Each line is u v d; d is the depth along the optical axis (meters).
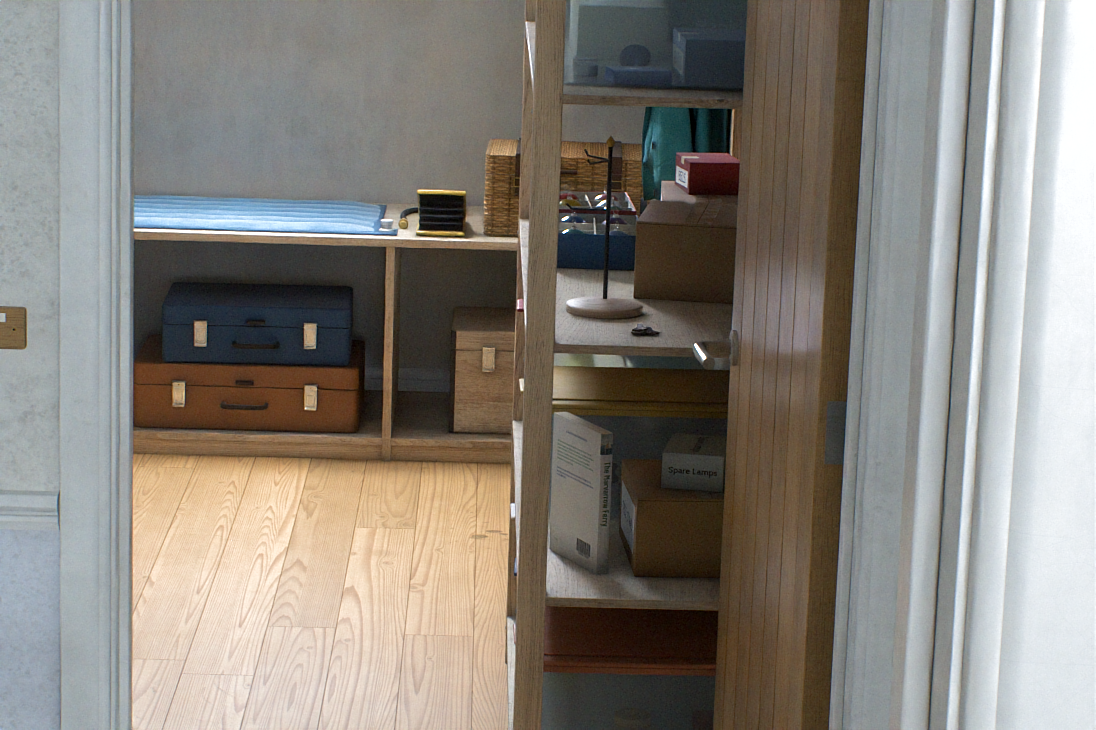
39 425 3.233
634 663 4.516
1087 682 1.122
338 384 7.293
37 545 3.262
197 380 7.284
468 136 7.721
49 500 3.229
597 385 4.958
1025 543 1.110
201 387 7.288
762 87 3.912
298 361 7.297
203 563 6.322
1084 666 1.120
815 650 3.415
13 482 3.246
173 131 7.702
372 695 5.470
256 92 7.684
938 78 1.134
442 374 7.841
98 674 3.281
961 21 1.124
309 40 7.658
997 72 1.088
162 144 7.708
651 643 4.606
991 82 1.089
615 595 4.427
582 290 4.771
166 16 7.637
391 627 5.903
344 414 7.310
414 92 7.693
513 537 5.633
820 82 3.391
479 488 7.056
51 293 3.202
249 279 7.790
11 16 3.137
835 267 3.319
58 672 3.294
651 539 4.519
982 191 1.098
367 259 7.785
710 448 4.592
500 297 7.814
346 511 6.799
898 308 3.207
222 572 6.257
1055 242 1.085
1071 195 1.081
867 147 3.213
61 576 3.252
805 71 3.514
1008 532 1.113
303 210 7.445
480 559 6.428
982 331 1.109
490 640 5.838
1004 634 1.120
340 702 5.423
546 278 4.302
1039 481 1.104
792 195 3.603
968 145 1.130
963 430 1.122
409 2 7.643
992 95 1.090
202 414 7.303
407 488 7.033
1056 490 1.105
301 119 7.702
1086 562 1.111
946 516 1.157
